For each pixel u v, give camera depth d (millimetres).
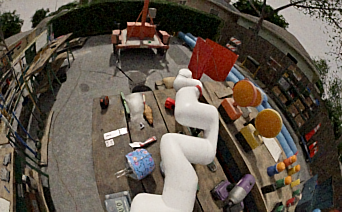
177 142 294
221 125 765
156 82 2091
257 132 629
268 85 3943
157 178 548
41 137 906
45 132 1001
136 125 715
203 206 493
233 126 837
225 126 746
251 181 389
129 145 623
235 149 670
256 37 3759
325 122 1406
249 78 3076
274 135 522
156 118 787
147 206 198
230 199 356
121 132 656
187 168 240
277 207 397
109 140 604
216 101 975
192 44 3836
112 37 2183
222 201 523
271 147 794
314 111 1989
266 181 583
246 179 403
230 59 1125
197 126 346
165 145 279
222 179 614
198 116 326
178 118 338
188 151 301
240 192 355
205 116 328
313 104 2055
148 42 2525
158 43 2605
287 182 466
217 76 1351
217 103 961
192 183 229
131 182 501
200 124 337
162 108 855
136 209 188
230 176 1087
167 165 251
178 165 240
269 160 706
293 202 358
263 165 666
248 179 399
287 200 461
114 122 685
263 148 770
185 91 406
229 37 5124
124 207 365
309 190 810
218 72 1316
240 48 4755
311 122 2199
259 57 3990
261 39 3574
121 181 490
